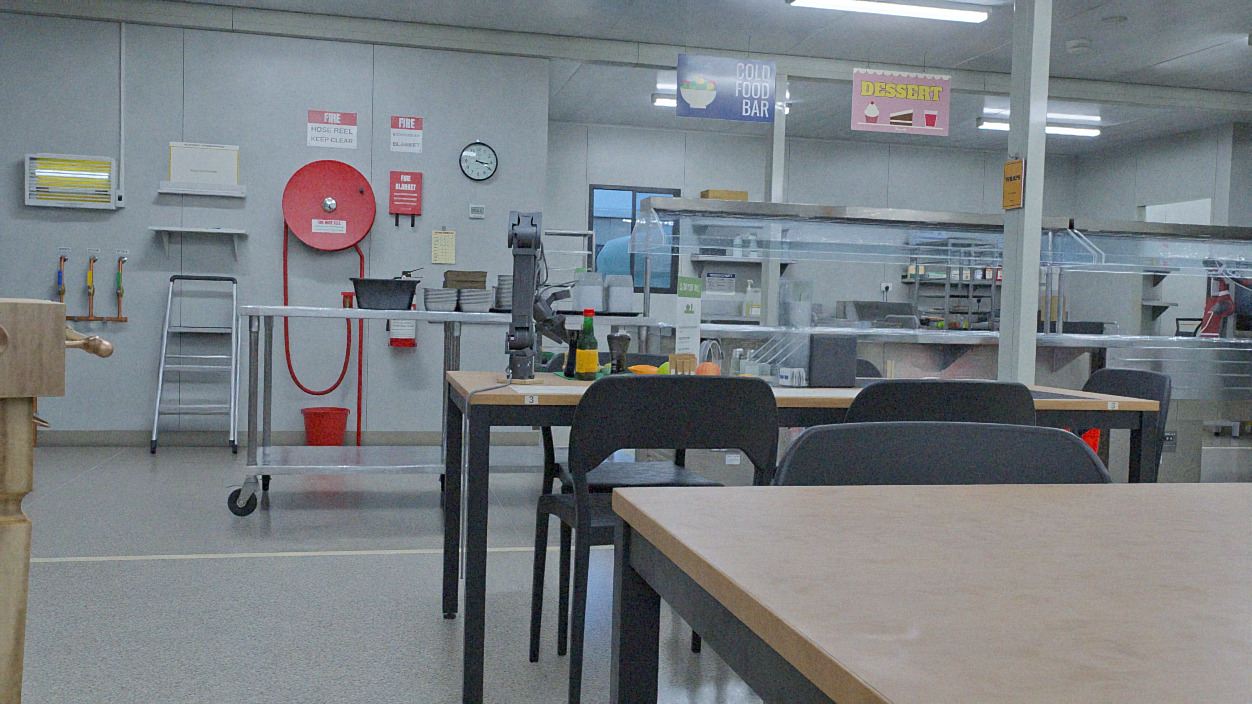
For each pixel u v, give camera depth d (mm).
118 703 2458
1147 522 1088
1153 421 2815
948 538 977
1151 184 10237
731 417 2383
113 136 6492
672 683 2686
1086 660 638
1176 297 11665
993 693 576
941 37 6745
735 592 792
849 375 2959
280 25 6591
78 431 6518
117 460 6026
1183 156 9841
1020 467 1433
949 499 1188
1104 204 10889
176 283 6604
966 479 1428
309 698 2517
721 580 823
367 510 4788
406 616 3191
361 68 6788
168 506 4755
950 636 677
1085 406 2764
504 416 2436
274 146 6694
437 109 6901
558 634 2878
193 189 6522
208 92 6597
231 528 4338
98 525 4328
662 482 2993
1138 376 3275
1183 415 5566
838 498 1172
